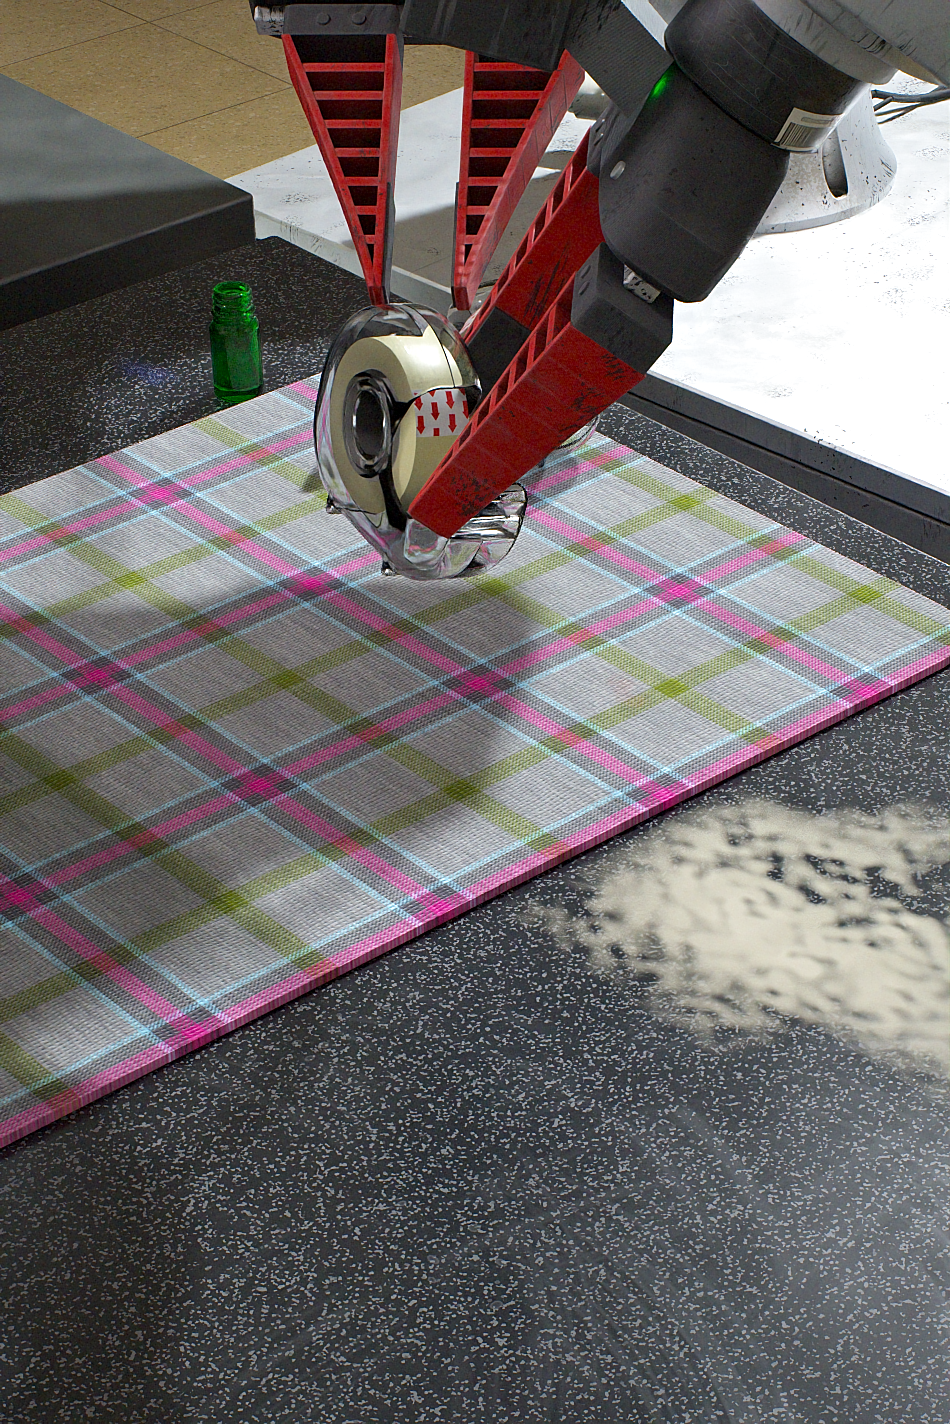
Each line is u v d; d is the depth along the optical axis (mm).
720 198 925
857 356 1544
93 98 3915
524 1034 1054
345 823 1152
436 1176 996
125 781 1178
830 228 1669
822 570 1293
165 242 1611
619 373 928
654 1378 920
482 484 976
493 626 1263
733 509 1337
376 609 1277
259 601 1285
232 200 1630
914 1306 942
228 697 1225
